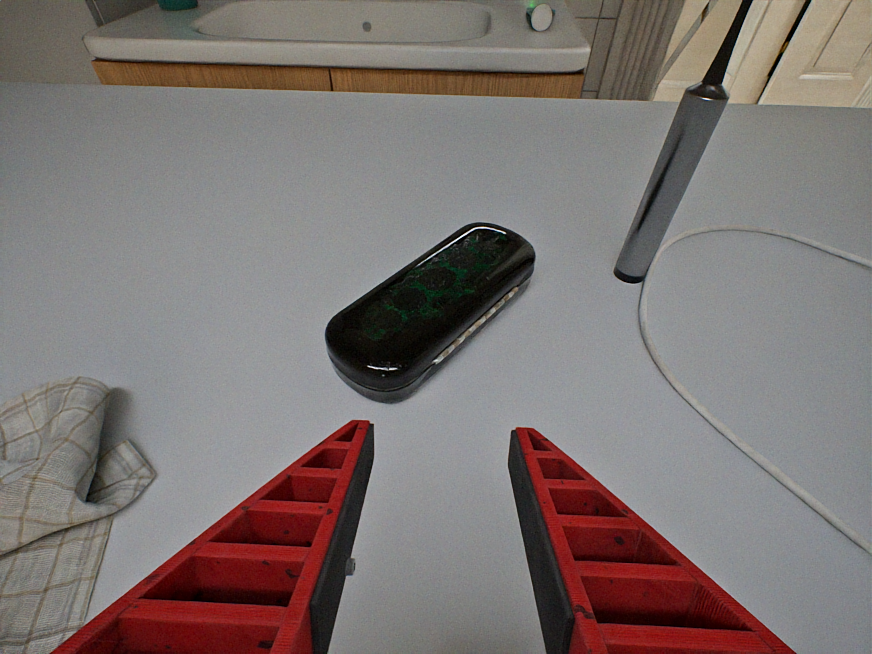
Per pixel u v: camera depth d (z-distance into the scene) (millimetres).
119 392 252
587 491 81
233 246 350
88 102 566
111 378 259
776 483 215
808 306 302
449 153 465
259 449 227
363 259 338
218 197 402
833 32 2198
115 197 402
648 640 53
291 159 455
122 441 223
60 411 211
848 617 176
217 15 788
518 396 250
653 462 222
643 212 282
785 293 311
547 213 384
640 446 229
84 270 328
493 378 259
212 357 270
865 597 181
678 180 258
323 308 300
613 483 215
